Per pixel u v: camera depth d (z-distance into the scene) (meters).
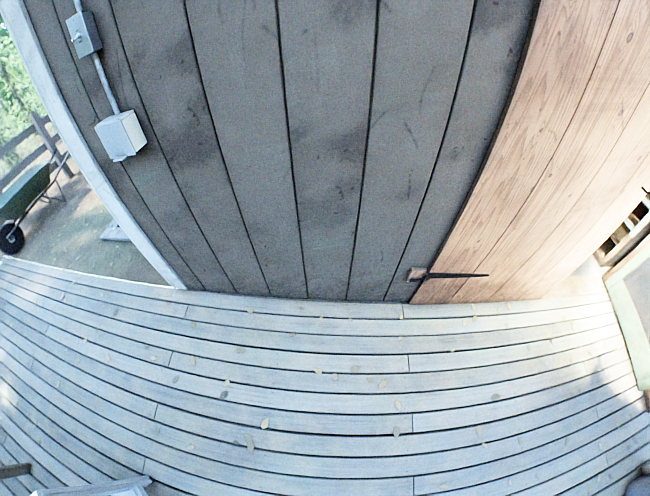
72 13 0.263
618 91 0.284
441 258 0.882
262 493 0.653
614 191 0.507
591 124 0.379
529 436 0.683
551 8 0.226
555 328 1.017
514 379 0.918
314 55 0.418
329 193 0.710
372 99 0.486
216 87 0.474
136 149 0.538
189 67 0.431
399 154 0.589
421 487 0.639
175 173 0.673
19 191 1.369
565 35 0.254
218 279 1.174
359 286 1.120
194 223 0.852
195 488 0.635
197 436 0.795
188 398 0.906
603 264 1.223
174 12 0.328
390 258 0.937
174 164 0.646
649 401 0.509
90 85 0.423
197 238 0.922
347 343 1.097
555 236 0.725
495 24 0.305
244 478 0.690
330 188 0.695
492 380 0.904
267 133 0.569
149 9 0.312
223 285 1.221
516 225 0.708
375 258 0.943
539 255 0.824
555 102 0.376
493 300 1.154
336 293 1.188
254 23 0.366
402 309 1.201
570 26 0.235
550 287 1.036
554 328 1.019
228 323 1.170
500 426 0.751
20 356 0.868
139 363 0.993
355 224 0.804
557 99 0.368
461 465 0.673
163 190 0.729
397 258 0.934
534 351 0.958
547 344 0.967
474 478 0.621
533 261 0.860
